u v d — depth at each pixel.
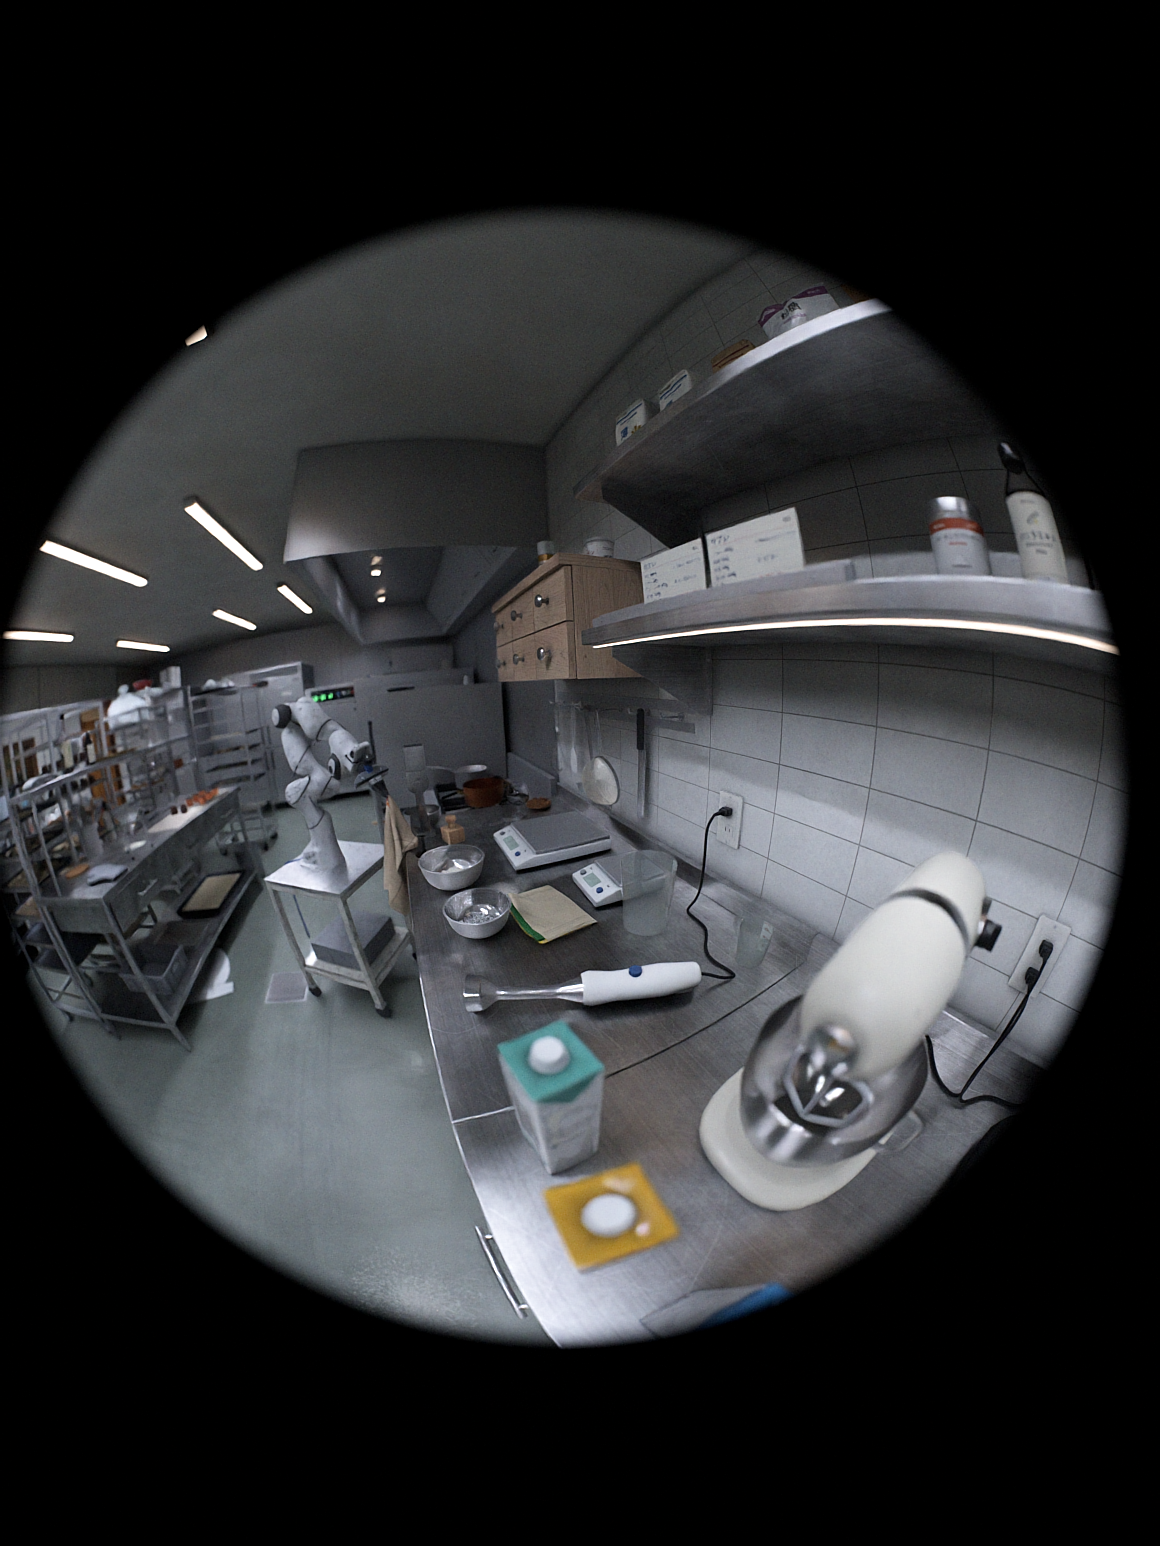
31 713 0.466
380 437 1.068
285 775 4.281
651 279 0.346
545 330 0.598
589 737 1.320
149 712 2.006
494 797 1.768
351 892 1.303
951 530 0.186
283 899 2.293
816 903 0.604
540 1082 0.241
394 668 4.033
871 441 0.285
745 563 0.387
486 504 1.354
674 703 0.943
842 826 0.547
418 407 0.929
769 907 0.694
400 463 1.164
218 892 1.880
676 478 0.570
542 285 0.395
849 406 0.232
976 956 0.283
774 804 0.693
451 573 2.471
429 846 1.237
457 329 0.549
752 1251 0.125
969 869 0.230
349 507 1.141
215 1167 0.388
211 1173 0.350
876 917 0.230
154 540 0.991
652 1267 0.138
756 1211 0.180
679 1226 0.188
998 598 0.124
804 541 0.505
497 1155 0.305
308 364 0.498
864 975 0.175
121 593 1.251
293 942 1.367
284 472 1.071
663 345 0.568
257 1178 0.448
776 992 0.533
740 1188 0.209
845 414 0.252
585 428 1.031
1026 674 0.210
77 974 0.523
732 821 0.801
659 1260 0.146
